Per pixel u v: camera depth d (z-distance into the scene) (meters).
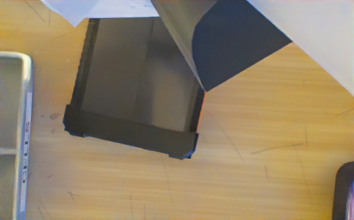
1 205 0.490
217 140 0.486
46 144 0.493
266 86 0.484
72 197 0.492
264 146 0.484
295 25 0.098
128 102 0.472
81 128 0.474
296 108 0.483
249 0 0.106
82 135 0.474
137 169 0.489
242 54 0.168
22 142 0.474
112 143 0.490
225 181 0.486
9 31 0.494
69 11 0.176
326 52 0.098
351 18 0.086
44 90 0.493
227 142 0.486
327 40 0.094
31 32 0.494
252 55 0.168
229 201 0.486
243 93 0.485
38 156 0.493
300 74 0.483
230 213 0.486
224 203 0.486
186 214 0.487
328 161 0.482
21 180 0.477
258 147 0.485
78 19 0.180
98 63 0.473
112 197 0.490
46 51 0.493
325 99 0.482
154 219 0.488
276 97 0.484
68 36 0.492
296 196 0.483
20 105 0.472
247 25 0.169
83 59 0.475
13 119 0.490
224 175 0.486
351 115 0.481
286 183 0.483
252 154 0.485
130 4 0.274
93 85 0.473
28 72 0.477
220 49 0.168
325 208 0.482
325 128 0.482
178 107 0.470
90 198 0.491
